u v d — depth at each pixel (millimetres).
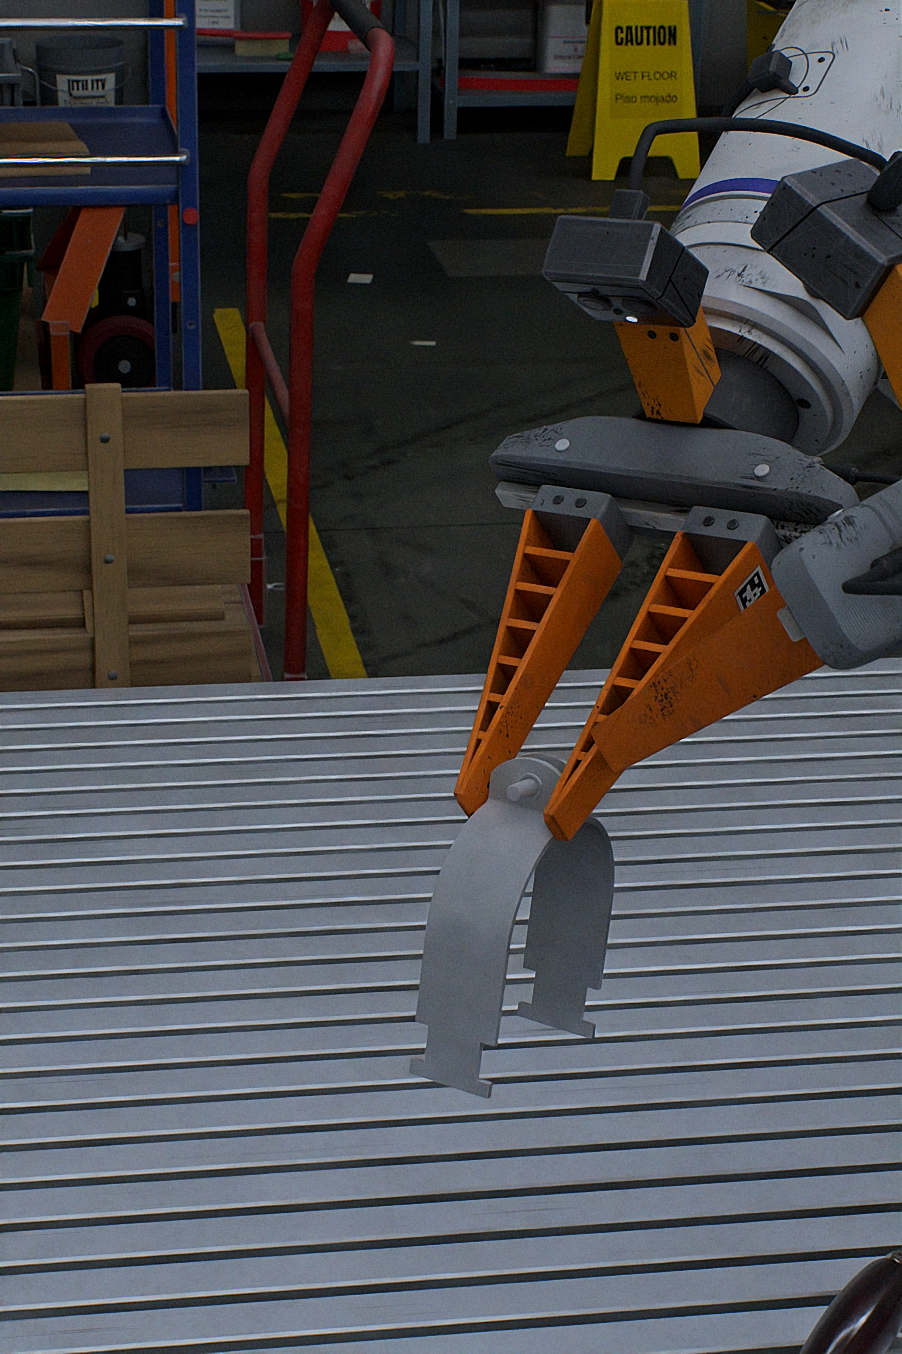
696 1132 1313
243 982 1442
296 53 3231
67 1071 1358
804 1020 1418
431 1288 1199
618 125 6756
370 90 2779
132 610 3258
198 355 3590
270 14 7454
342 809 1646
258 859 1579
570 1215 1244
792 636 716
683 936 1503
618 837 1624
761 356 934
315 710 1788
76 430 2799
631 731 834
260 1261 1205
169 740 1738
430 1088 1356
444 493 4448
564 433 956
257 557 3482
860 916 1530
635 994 1439
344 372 5105
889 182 740
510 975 1456
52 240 4904
